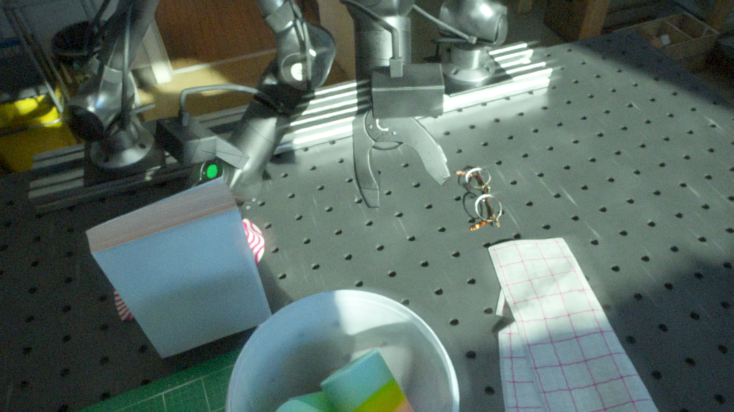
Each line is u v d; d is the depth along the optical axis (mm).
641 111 1020
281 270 808
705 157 931
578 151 954
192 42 2935
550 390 666
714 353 691
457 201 886
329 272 802
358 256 820
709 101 1032
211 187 607
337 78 2651
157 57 2585
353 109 997
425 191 904
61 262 836
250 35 2958
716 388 661
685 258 792
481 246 823
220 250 620
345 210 883
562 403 654
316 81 716
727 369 676
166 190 932
